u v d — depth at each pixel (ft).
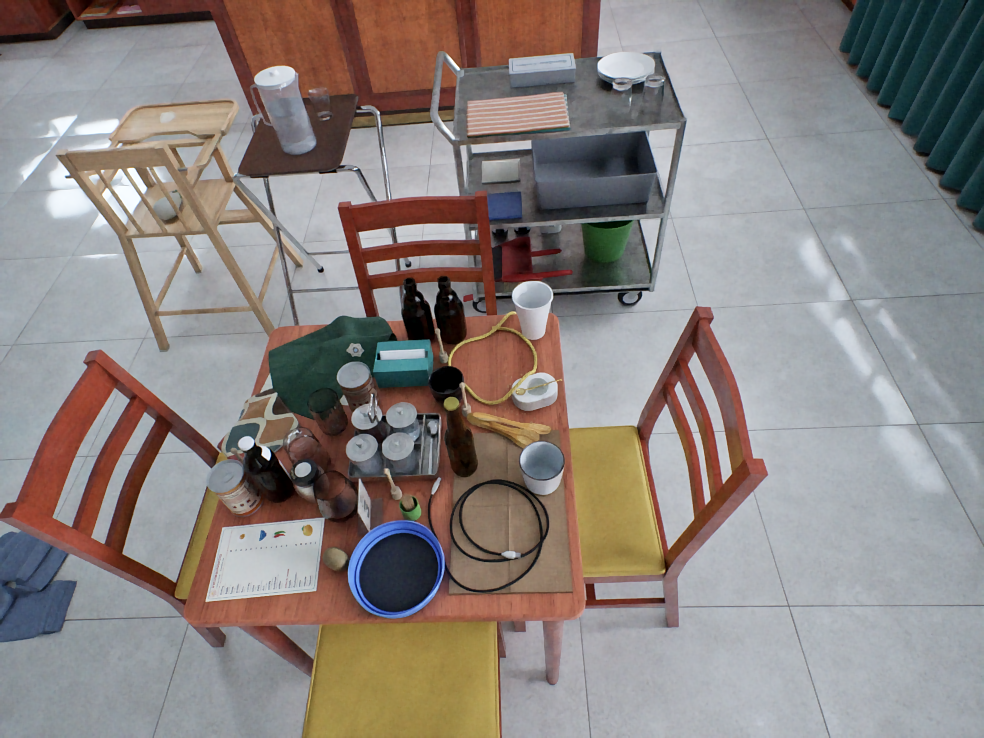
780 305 8.112
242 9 10.280
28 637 6.220
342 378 4.328
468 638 4.401
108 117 13.106
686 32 13.216
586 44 10.616
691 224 9.295
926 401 7.008
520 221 7.199
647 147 7.278
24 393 8.328
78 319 9.172
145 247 10.146
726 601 5.834
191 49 14.944
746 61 12.204
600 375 7.650
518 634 5.809
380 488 4.135
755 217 9.260
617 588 5.995
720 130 10.793
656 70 6.912
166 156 6.484
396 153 11.284
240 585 3.794
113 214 7.200
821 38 12.491
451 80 11.151
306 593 3.729
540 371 4.645
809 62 11.946
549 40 10.596
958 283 8.072
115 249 10.181
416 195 10.407
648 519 4.850
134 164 6.585
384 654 4.381
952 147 9.128
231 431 4.474
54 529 3.924
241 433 4.474
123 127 7.736
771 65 12.015
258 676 5.789
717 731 5.193
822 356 7.531
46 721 5.727
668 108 6.394
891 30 10.268
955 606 5.647
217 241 7.410
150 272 9.725
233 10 10.295
